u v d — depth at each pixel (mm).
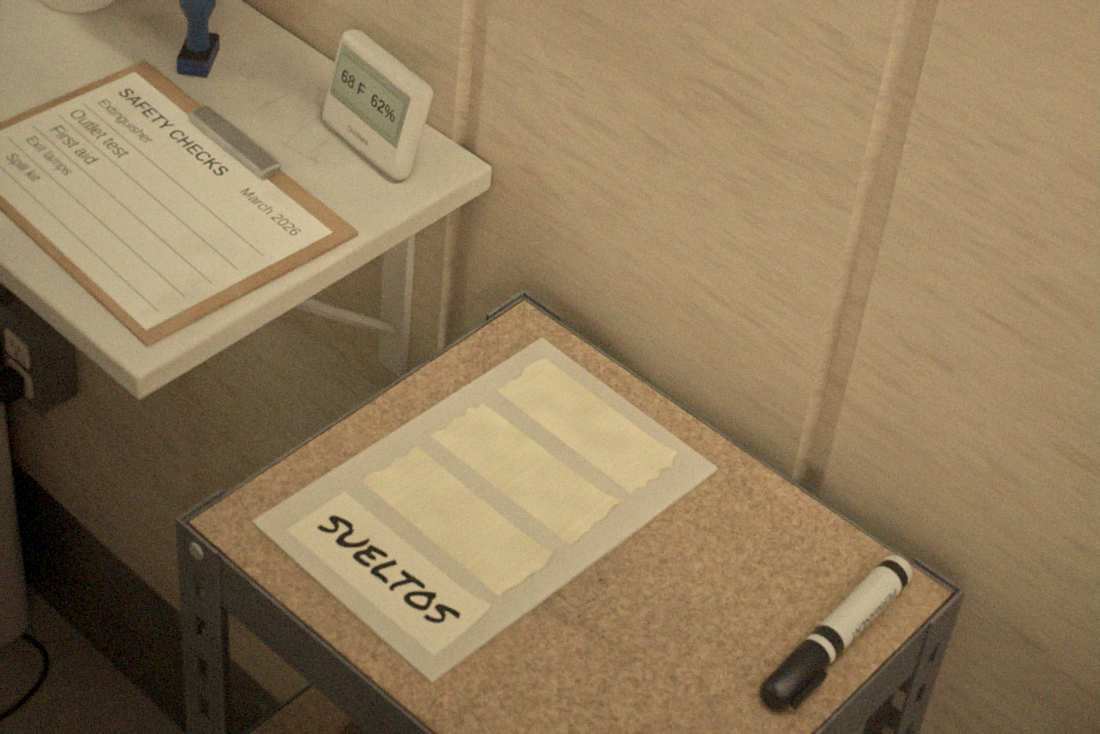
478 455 1211
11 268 1207
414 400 1246
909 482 1208
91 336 1170
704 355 1285
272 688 1892
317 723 1323
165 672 2043
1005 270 1095
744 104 1175
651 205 1262
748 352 1257
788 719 1086
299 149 1333
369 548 1142
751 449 1291
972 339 1130
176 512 1875
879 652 1131
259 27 1438
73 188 1265
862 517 1248
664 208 1256
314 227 1266
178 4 1448
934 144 1093
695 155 1219
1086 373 1085
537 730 1060
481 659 1094
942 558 1215
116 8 1434
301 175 1312
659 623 1129
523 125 1314
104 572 2043
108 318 1183
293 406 1650
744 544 1185
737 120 1184
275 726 1317
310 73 1402
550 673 1092
